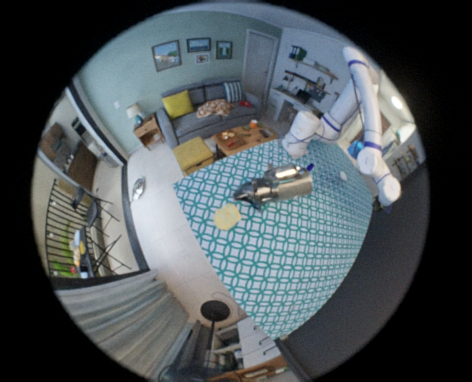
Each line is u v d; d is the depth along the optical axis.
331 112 0.382
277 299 0.383
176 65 0.789
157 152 1.684
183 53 0.628
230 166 0.635
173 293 0.913
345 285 0.323
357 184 0.669
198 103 1.488
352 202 0.591
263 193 0.445
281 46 0.694
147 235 1.184
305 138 0.557
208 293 0.986
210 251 0.470
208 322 0.818
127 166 1.573
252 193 0.460
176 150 1.149
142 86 0.806
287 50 0.721
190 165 1.098
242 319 0.853
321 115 1.226
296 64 0.930
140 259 1.051
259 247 0.483
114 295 0.329
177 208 1.337
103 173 1.530
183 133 1.374
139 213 1.280
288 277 0.426
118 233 1.137
